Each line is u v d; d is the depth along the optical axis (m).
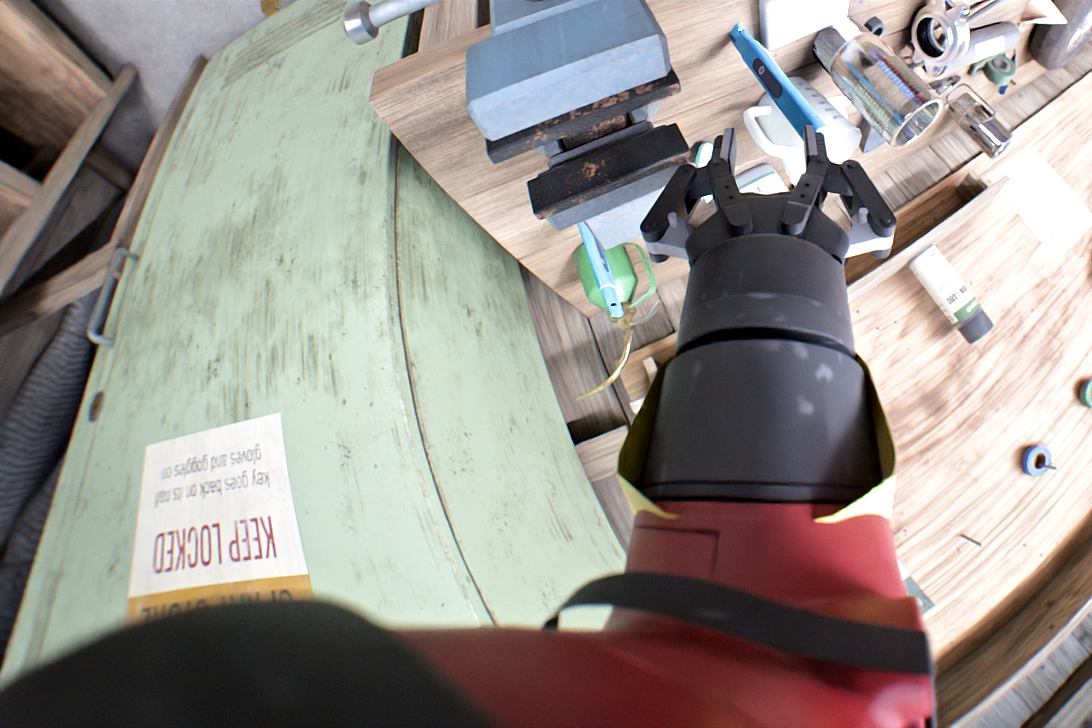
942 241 0.875
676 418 0.109
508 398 0.433
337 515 0.138
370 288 0.296
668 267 0.743
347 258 0.309
